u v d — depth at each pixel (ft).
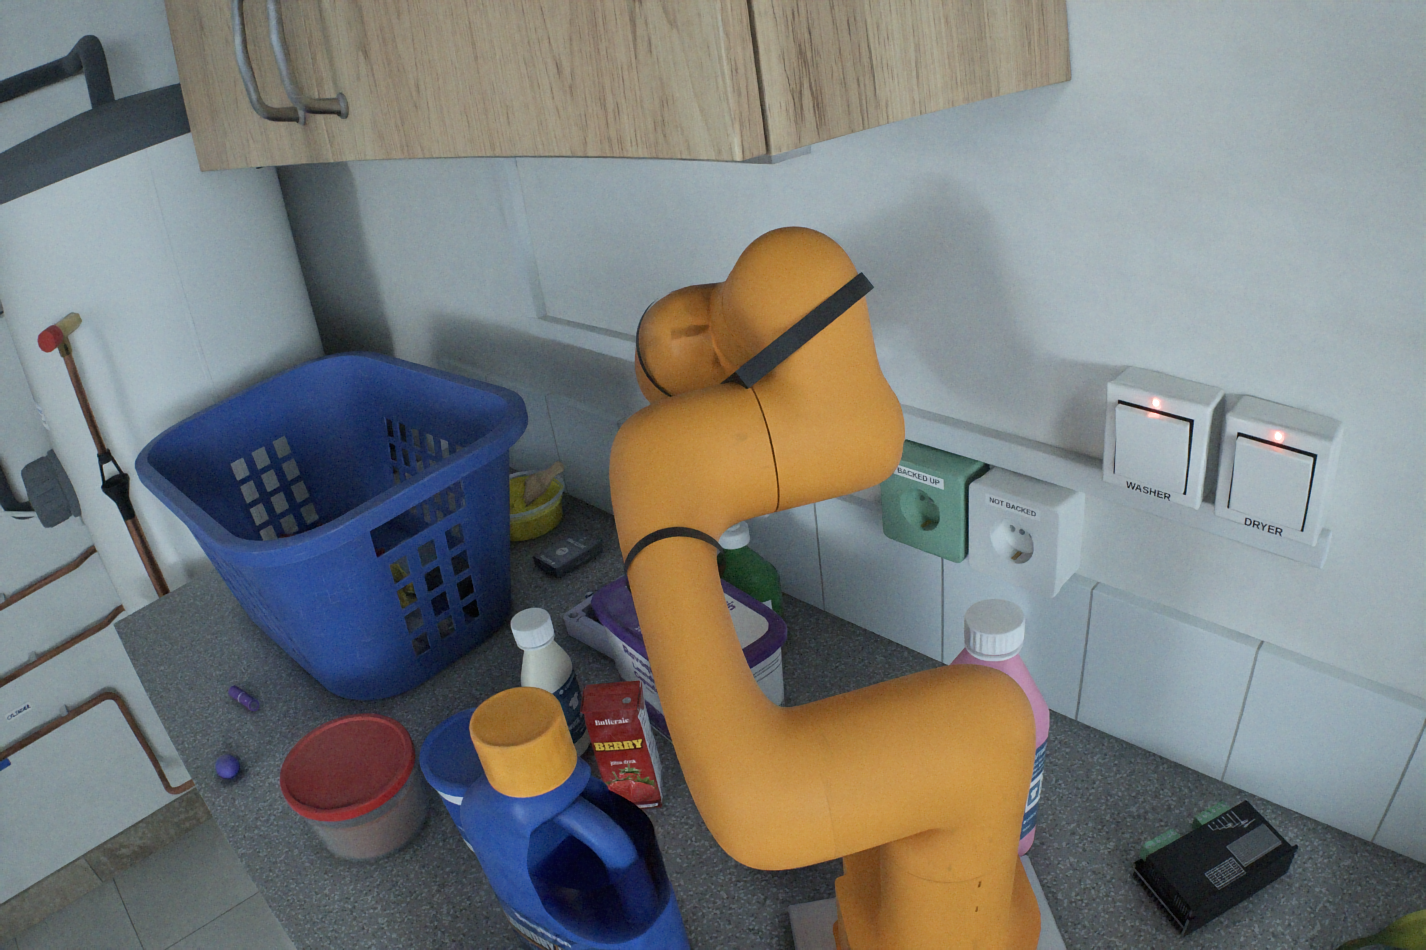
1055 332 2.239
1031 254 2.190
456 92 1.720
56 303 3.687
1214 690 2.250
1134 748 2.517
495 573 3.322
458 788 2.313
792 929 2.138
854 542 3.051
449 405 3.571
